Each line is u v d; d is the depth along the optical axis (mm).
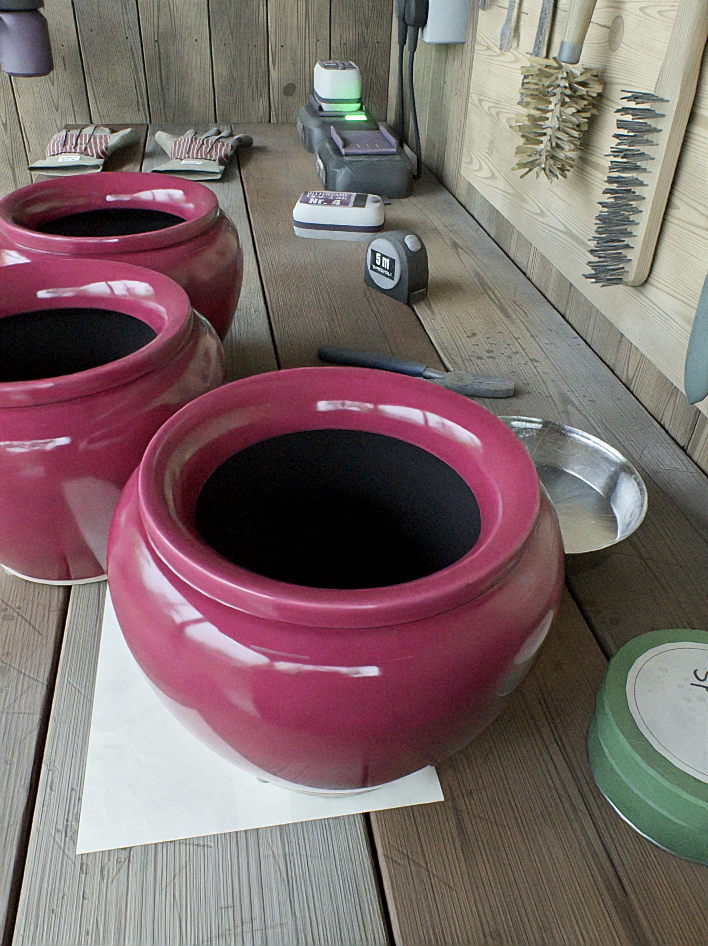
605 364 735
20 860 336
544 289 858
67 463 370
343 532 443
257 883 329
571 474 556
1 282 470
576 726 397
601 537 501
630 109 543
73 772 368
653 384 655
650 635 389
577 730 395
